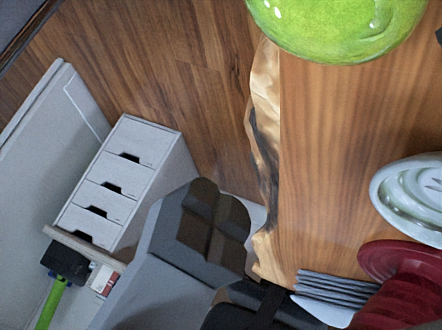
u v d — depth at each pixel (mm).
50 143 2217
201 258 89
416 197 248
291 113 254
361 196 299
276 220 416
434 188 234
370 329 308
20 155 2049
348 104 223
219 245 92
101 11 1647
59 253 2112
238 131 1989
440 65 172
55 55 2149
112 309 86
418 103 197
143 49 1754
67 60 2138
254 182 2390
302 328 1697
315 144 270
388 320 307
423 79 183
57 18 1831
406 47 173
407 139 224
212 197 96
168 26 1552
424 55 172
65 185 2442
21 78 2630
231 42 1476
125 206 2111
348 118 233
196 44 1573
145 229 98
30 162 2128
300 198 347
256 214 2606
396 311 311
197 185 95
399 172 230
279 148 295
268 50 221
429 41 164
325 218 358
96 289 1989
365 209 313
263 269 596
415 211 256
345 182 293
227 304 1516
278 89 240
